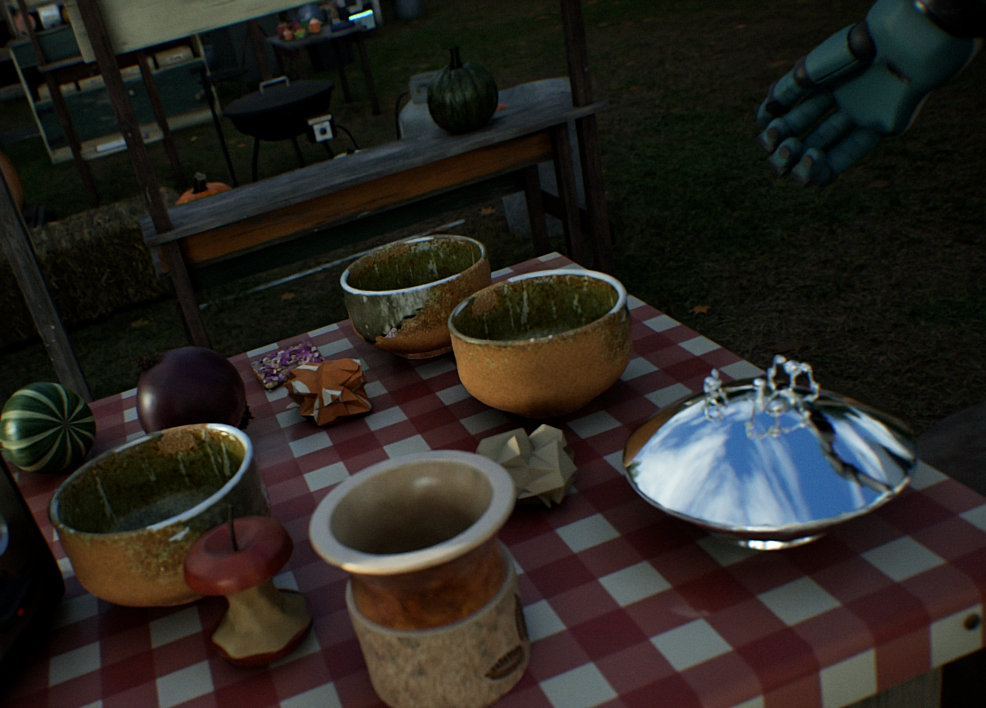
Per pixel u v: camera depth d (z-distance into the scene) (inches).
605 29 293.06
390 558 16.75
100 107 296.80
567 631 19.76
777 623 18.69
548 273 28.99
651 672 18.31
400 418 29.32
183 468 25.81
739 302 112.58
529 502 23.93
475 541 16.65
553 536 22.61
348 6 392.63
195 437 25.32
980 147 137.87
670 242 132.15
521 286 29.26
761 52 221.27
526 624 20.21
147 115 301.48
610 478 24.14
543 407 26.06
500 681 18.45
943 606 18.38
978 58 177.53
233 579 19.42
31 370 144.09
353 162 108.15
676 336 30.01
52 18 294.49
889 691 20.91
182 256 110.58
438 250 34.34
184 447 25.56
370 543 19.32
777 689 17.84
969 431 40.95
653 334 30.47
